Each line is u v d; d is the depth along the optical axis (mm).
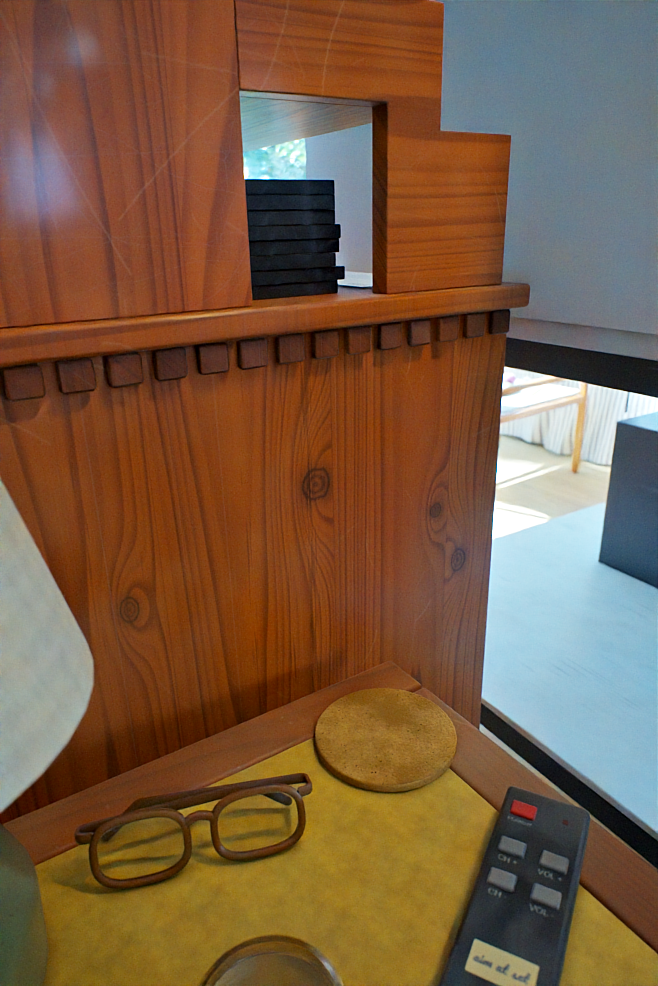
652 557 1261
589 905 364
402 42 473
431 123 504
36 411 414
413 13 471
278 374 496
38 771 239
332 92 456
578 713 952
